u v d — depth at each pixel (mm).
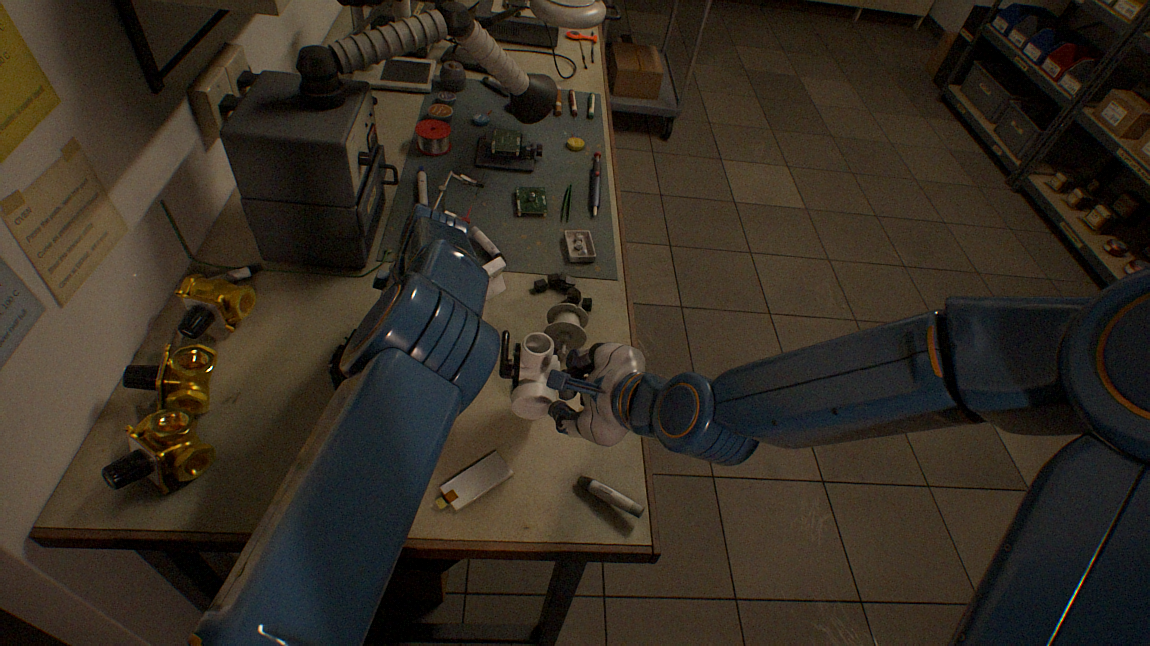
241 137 837
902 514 1745
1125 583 244
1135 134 2554
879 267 2504
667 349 2049
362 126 939
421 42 936
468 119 1393
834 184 2888
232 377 862
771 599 1535
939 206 2881
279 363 888
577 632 1422
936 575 1635
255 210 930
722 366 2031
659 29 3847
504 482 810
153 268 902
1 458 652
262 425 819
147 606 951
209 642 303
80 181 738
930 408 348
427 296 445
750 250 2467
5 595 775
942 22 4371
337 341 929
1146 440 249
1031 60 3033
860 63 3908
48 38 674
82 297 757
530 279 1074
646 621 1459
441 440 420
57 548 746
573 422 651
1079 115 2728
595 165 1306
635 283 2245
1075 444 274
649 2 4130
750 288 2311
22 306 661
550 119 1441
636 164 2777
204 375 797
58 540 699
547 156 1335
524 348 765
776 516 1688
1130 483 254
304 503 347
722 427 465
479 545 750
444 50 1607
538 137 1382
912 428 386
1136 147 2485
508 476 810
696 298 2234
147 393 828
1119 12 2590
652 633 1442
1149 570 240
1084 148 3026
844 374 390
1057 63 2890
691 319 2159
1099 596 249
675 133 3010
